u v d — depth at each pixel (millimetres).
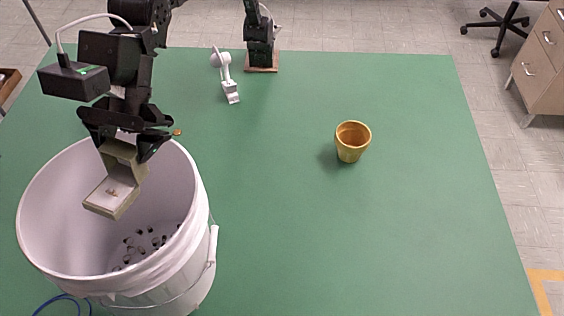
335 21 3053
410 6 3177
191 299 851
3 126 1247
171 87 1357
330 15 3102
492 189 1103
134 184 637
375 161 1163
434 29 2988
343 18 3077
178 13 3117
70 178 775
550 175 2168
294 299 918
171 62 1438
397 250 992
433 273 956
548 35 2112
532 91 2227
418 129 1240
